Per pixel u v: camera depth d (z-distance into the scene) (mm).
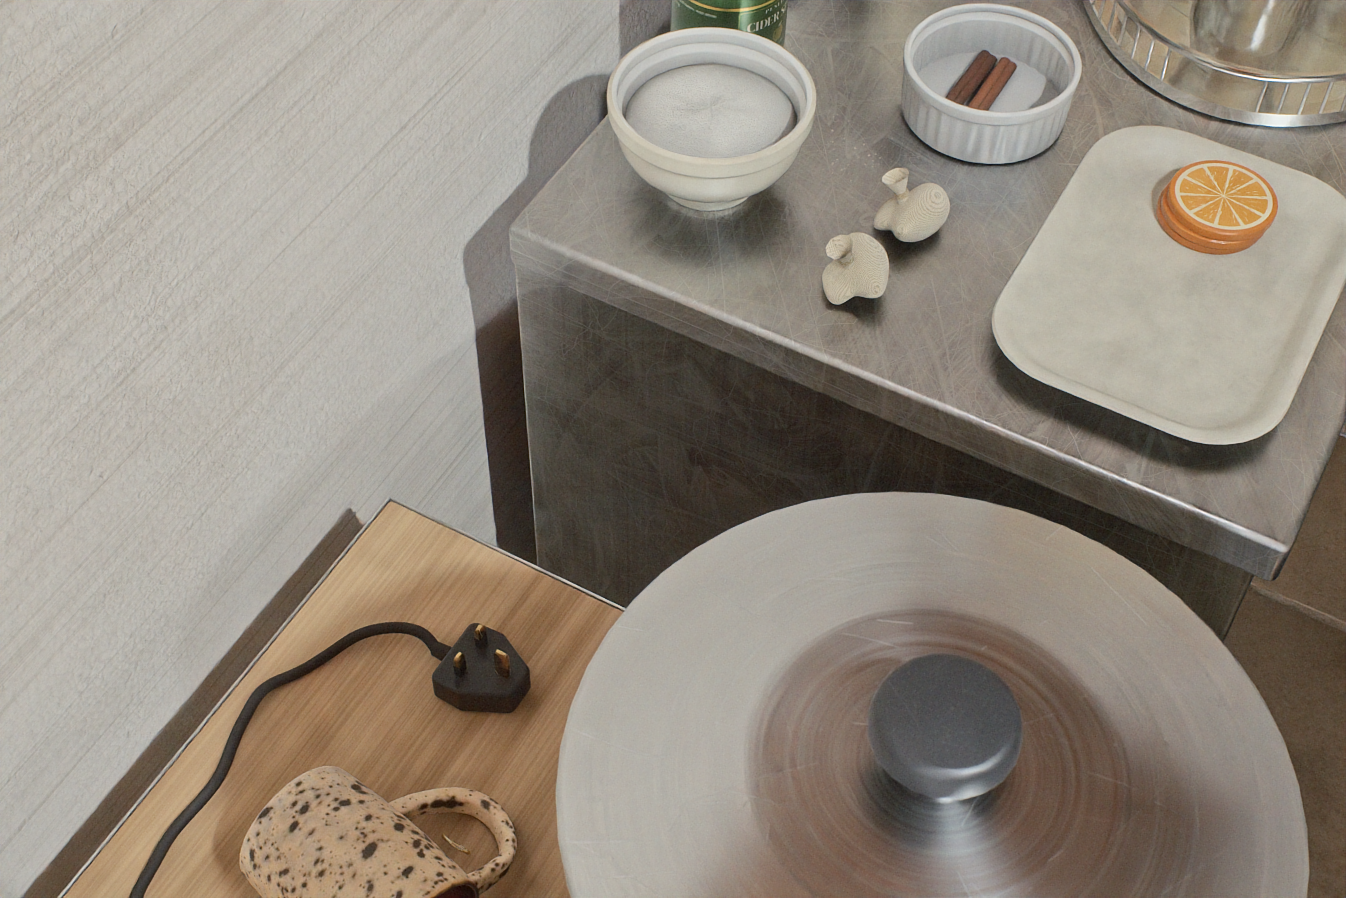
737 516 1260
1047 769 565
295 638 1094
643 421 1236
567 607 1110
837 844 548
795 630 599
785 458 1184
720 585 619
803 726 574
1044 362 1080
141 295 956
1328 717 1926
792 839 550
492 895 992
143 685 1117
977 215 1164
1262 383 1070
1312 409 1064
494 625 1101
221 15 922
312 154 1050
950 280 1127
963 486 1112
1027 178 1186
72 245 889
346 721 1059
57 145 850
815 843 549
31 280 872
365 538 1141
